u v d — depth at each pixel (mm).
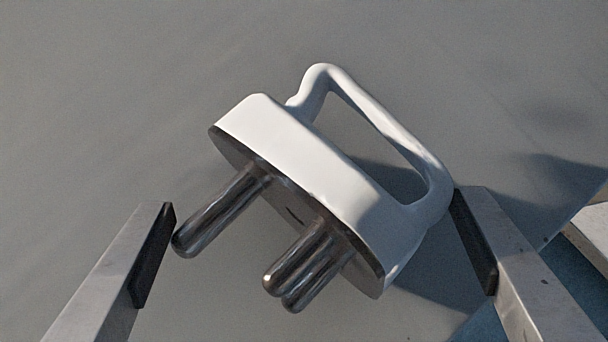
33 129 147
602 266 772
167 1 157
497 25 159
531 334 82
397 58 156
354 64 155
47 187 143
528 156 150
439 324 138
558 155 150
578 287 936
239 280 139
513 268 94
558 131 152
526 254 97
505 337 912
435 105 153
